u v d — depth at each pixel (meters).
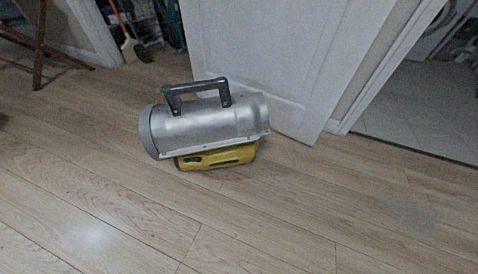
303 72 0.702
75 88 1.164
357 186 0.792
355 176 0.831
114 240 0.569
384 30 0.639
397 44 0.641
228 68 0.892
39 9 1.017
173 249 0.565
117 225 0.601
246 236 0.609
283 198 0.721
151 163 0.792
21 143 0.812
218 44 0.829
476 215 0.737
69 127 0.909
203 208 0.666
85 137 0.869
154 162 0.797
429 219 0.707
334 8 0.530
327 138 1.009
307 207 0.702
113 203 0.652
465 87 1.709
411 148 1.001
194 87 0.534
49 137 0.851
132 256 0.543
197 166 0.715
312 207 0.704
